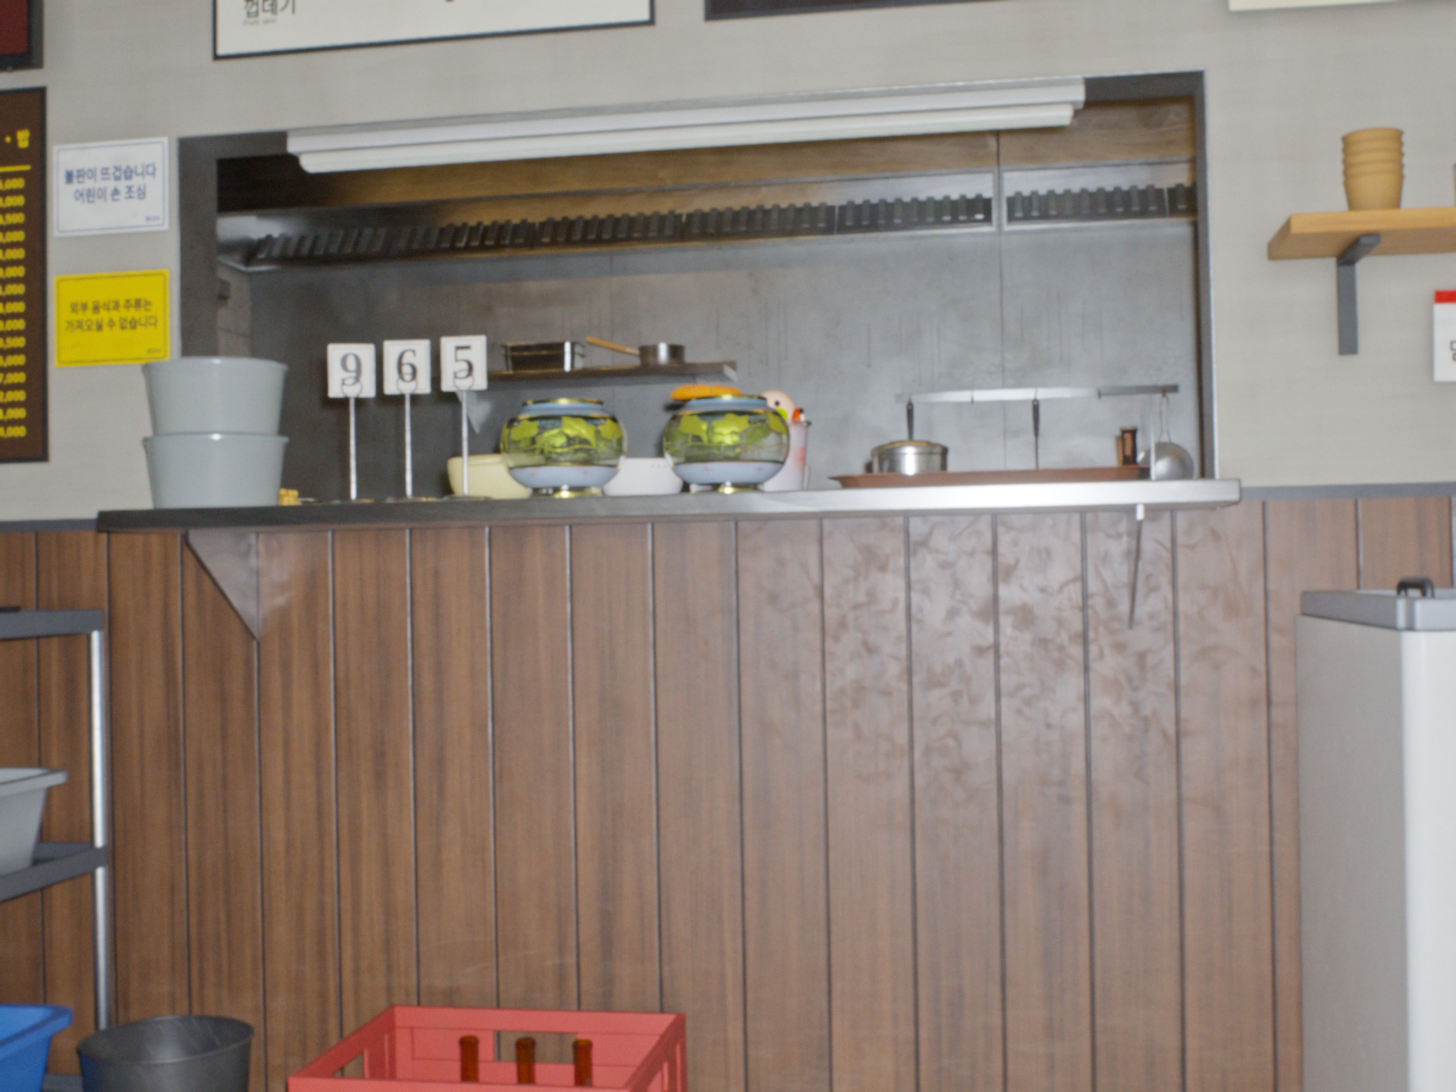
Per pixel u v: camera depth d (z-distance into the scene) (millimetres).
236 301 5671
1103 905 2249
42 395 2516
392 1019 2342
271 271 5726
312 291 5757
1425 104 2191
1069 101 2312
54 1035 2505
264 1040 2448
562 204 5598
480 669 2399
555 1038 2374
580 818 2371
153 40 2496
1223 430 2230
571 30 2384
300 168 4798
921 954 2289
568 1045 2370
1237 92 2232
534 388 5585
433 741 2409
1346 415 2204
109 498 2499
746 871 2331
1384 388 2196
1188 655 2234
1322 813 1957
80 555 2506
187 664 2475
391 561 2423
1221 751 2226
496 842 2392
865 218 5368
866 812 2304
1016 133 4449
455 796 2403
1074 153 4403
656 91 2366
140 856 2484
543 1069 2321
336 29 2444
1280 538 2216
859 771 2306
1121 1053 2242
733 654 2337
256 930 2452
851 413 5440
